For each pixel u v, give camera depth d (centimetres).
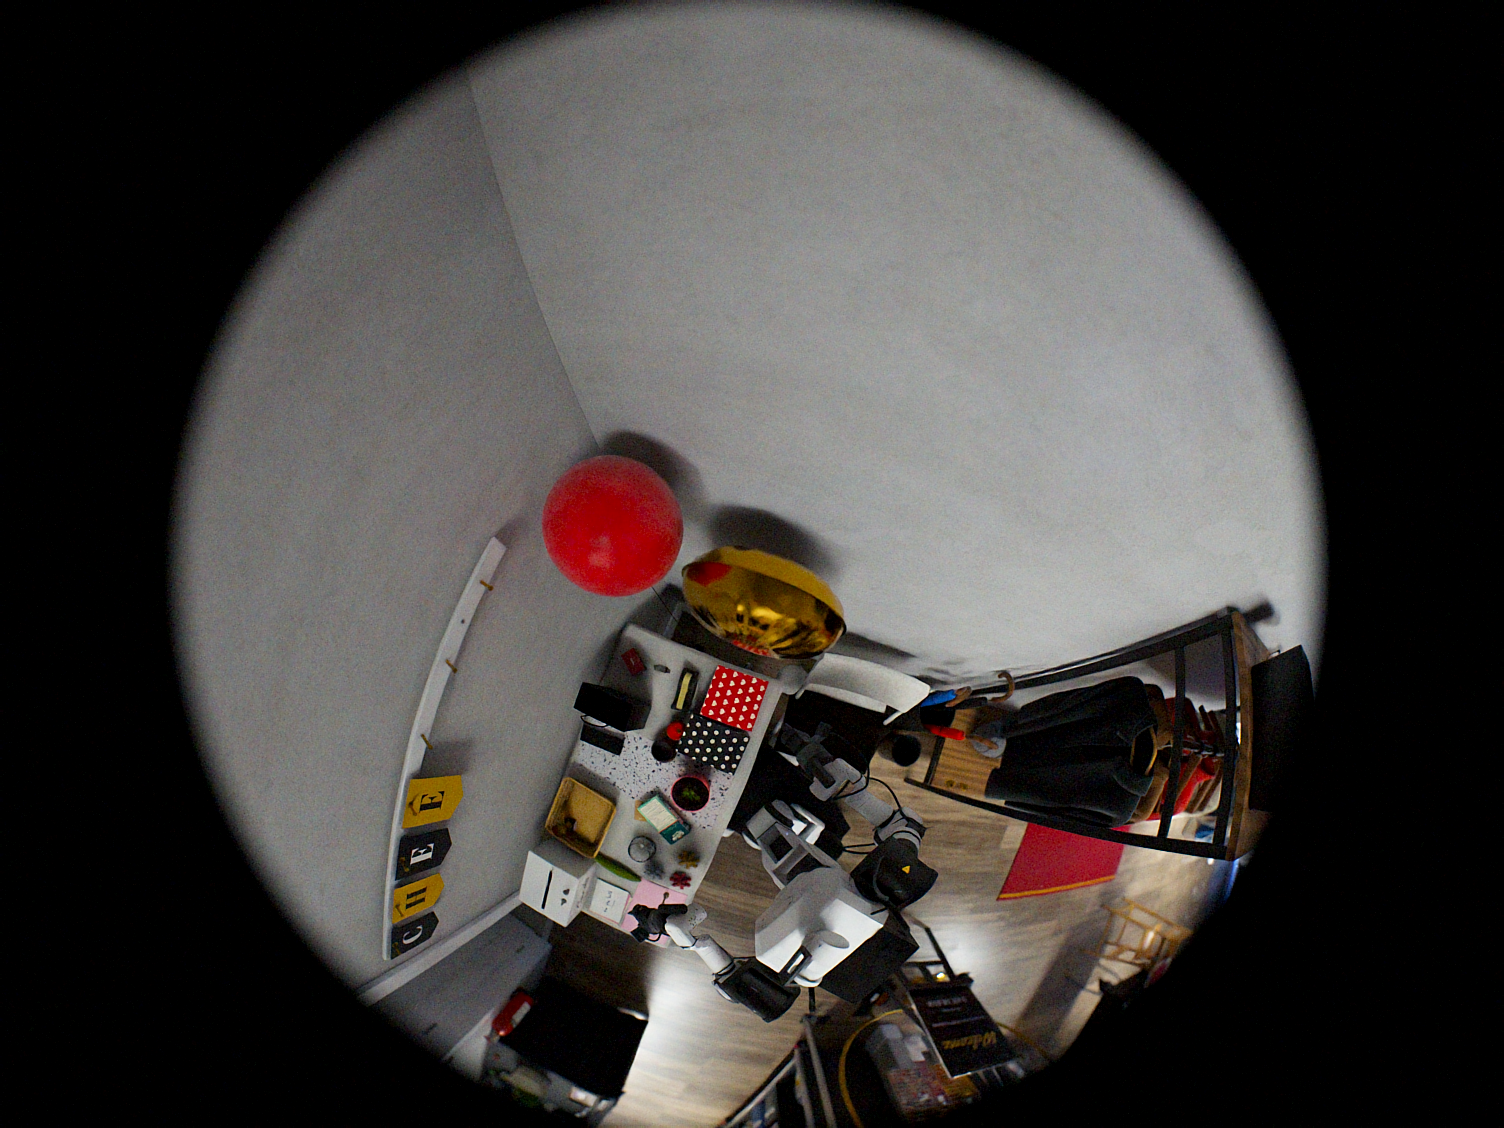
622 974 100.7
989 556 58.5
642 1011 84.8
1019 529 48.4
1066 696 82.7
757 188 20.3
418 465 32.6
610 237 28.3
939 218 17.2
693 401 54.1
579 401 62.8
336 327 11.9
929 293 25.1
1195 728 37.3
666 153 17.2
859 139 12.6
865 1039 67.9
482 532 50.3
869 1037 68.6
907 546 67.9
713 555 64.3
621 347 46.8
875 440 47.7
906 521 61.2
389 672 33.1
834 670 120.0
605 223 26.3
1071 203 8.4
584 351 49.2
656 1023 79.7
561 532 49.3
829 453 54.1
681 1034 75.5
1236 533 15.4
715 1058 62.8
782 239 25.5
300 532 16.0
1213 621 26.8
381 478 26.9
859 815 154.9
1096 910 82.4
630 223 26.2
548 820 86.9
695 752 98.6
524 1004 49.9
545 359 48.7
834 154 14.9
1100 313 15.1
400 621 35.1
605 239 28.6
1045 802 68.2
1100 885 94.6
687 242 28.2
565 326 44.3
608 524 49.2
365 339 16.4
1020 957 83.1
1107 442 26.0
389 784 30.4
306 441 14.1
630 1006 86.2
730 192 21.3
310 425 13.9
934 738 171.3
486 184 16.8
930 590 79.6
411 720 37.8
